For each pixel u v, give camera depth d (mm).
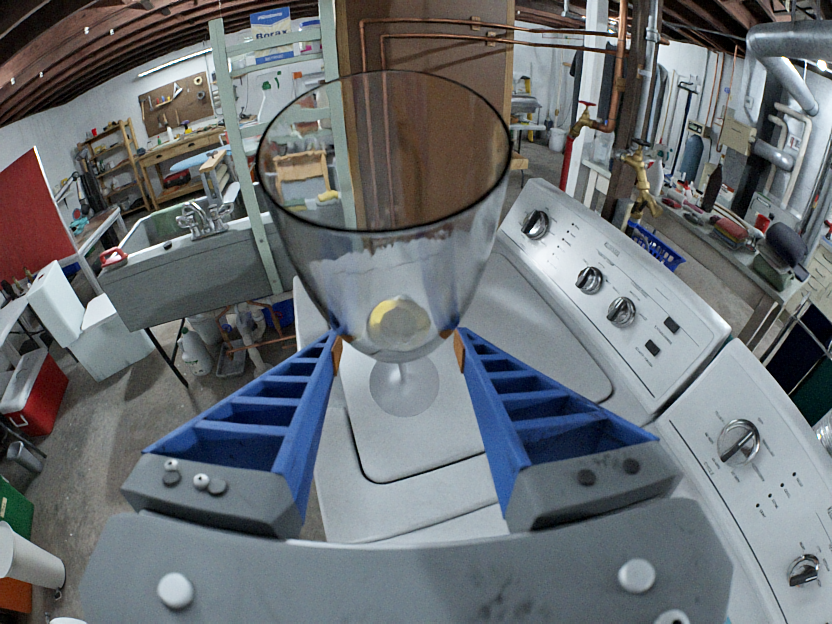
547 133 5271
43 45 739
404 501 428
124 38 1627
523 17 3947
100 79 2535
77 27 830
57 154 2500
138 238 1400
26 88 1123
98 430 1365
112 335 1588
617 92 652
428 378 301
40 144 2095
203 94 3448
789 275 758
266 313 1897
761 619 163
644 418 493
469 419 521
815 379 721
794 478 231
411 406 292
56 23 586
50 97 1861
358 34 857
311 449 82
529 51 4421
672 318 485
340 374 603
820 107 938
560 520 53
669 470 54
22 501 781
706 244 1111
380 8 810
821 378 688
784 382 900
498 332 661
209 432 71
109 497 1083
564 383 561
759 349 1663
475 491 435
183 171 3966
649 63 537
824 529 148
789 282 805
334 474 458
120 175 3651
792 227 1565
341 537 387
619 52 577
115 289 1101
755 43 644
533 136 5330
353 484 447
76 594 626
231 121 900
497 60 1034
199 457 72
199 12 1827
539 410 88
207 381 1694
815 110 968
